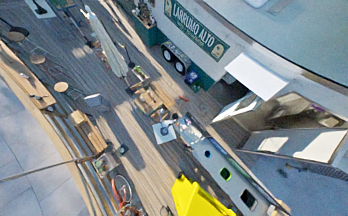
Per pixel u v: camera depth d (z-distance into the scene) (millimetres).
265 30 2318
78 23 4817
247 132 3899
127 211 2563
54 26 4750
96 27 1837
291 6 2485
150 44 4612
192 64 3918
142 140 3547
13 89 2750
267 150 2710
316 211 3366
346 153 2545
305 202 3399
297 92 2309
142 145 3496
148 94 3289
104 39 2014
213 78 3570
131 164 3301
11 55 3071
